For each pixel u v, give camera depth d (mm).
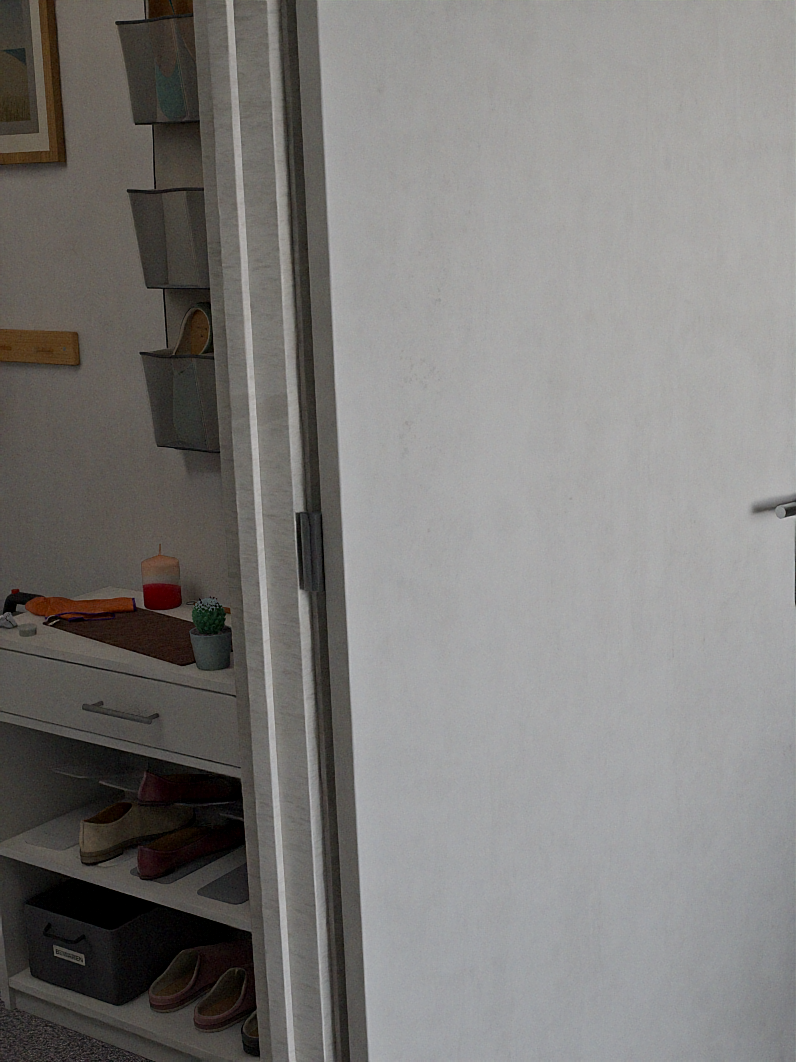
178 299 3082
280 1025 2112
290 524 1953
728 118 2209
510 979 2184
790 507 2311
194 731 2759
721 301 2251
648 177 2132
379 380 1909
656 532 2236
